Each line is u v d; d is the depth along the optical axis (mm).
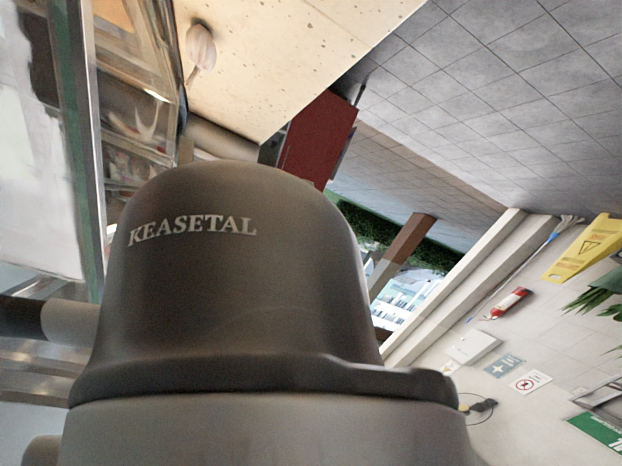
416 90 1612
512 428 2803
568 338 2506
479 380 3175
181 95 663
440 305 3562
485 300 3250
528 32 1049
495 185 2433
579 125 1399
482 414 2893
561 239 2665
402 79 1566
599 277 2378
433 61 1357
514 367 2864
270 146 2153
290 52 336
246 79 447
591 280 2422
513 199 2575
